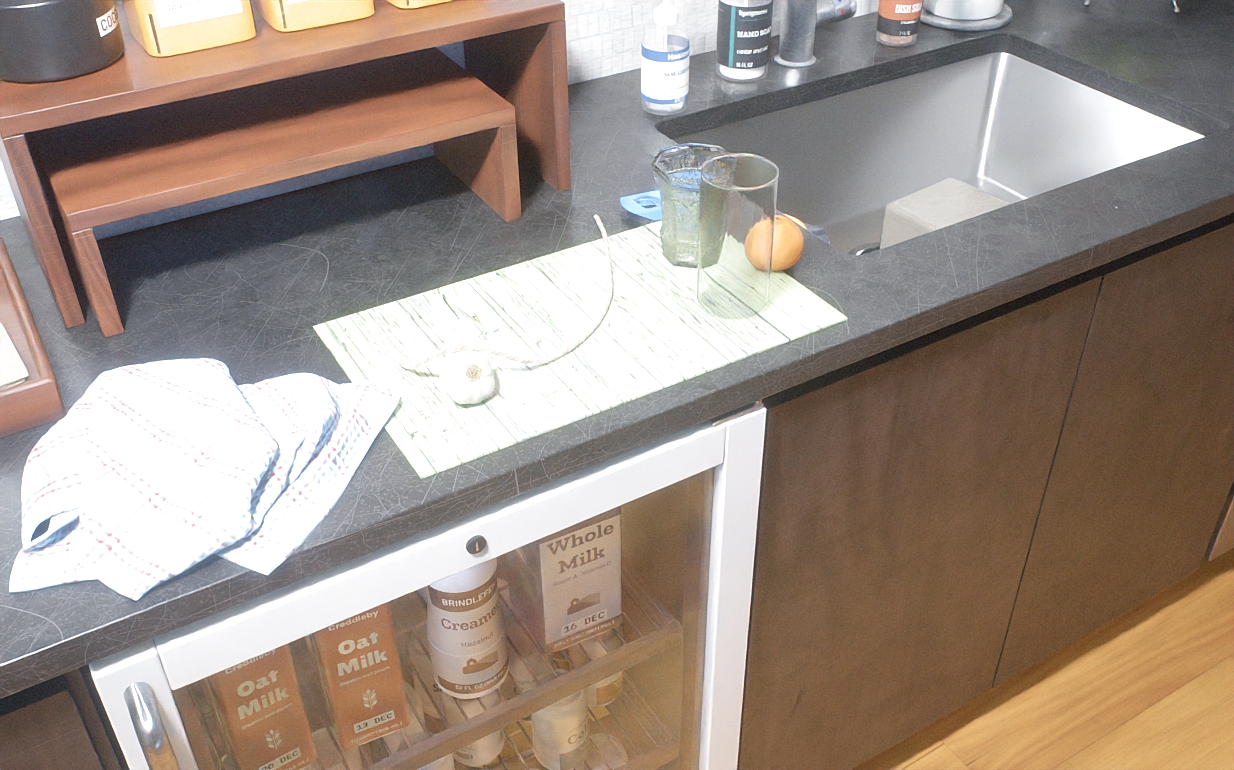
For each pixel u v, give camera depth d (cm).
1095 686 186.7
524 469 96.8
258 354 109.3
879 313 114.3
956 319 118.0
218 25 112.3
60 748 88.8
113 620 83.2
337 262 122.6
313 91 125.7
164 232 127.9
